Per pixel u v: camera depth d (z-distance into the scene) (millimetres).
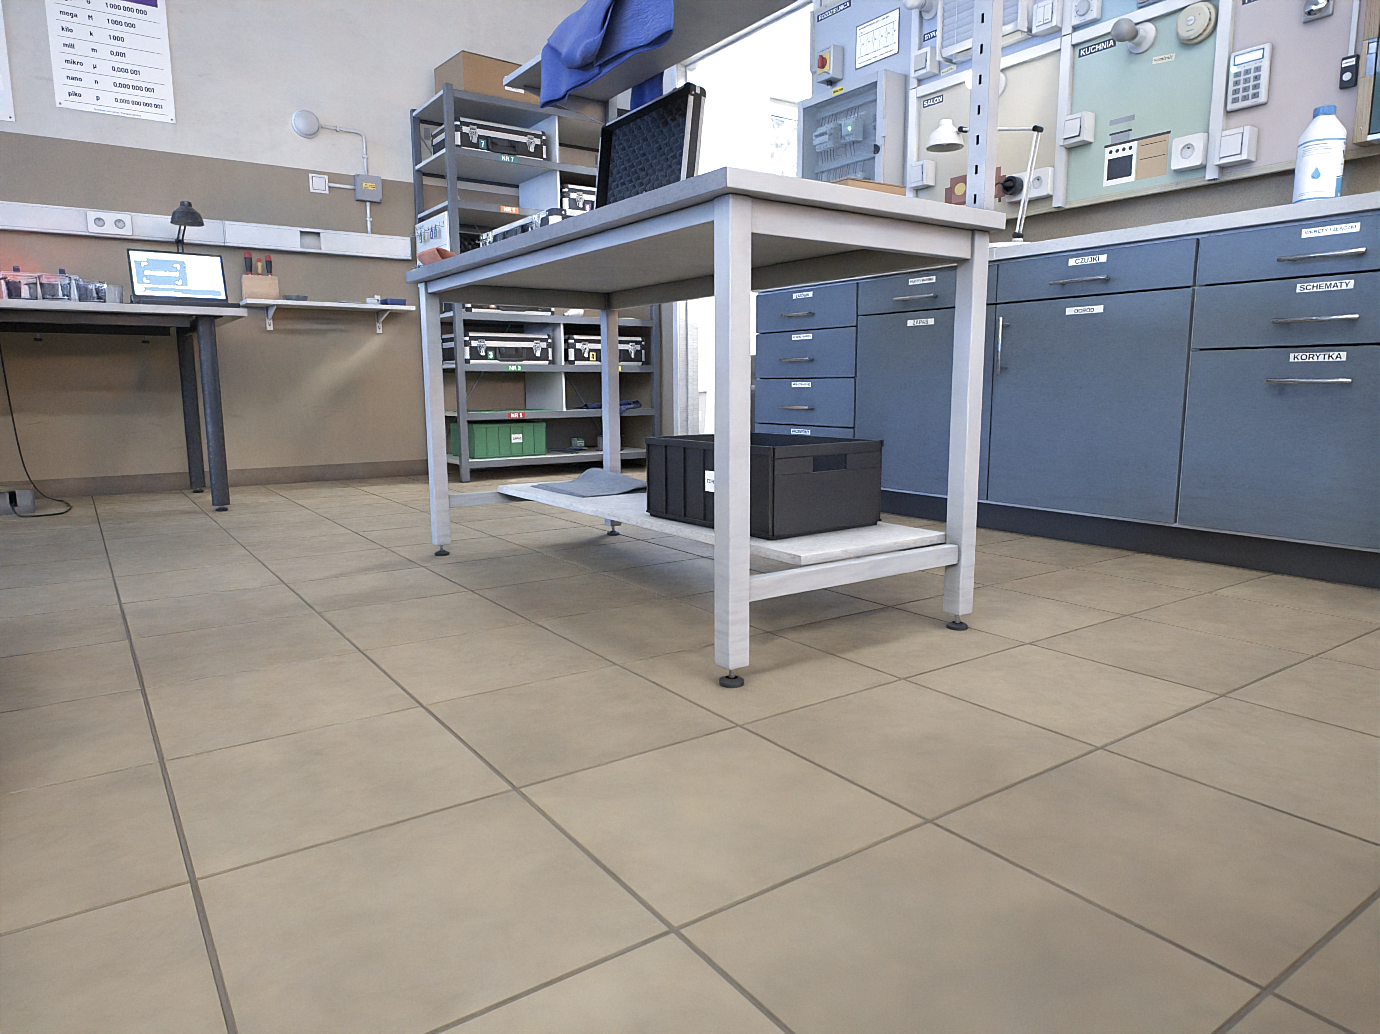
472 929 765
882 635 1646
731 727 1213
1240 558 2229
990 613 1799
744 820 953
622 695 1336
